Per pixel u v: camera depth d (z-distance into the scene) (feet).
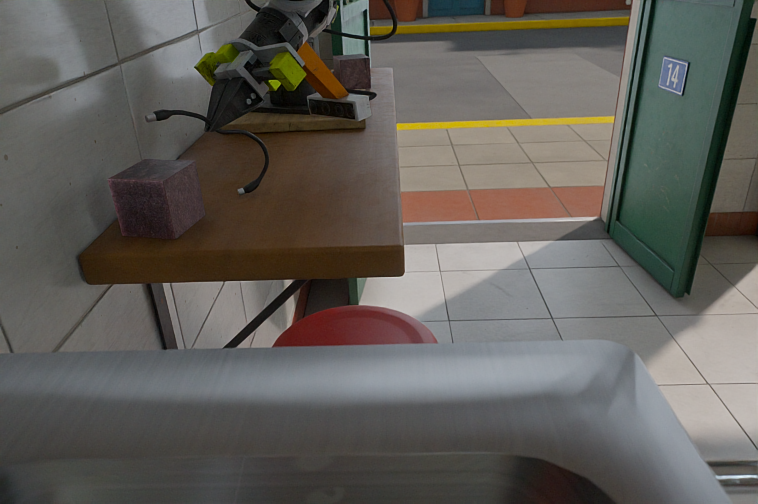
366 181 2.271
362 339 3.314
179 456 0.785
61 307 1.712
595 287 6.528
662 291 6.398
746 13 4.909
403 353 0.960
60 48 1.744
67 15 1.787
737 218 7.443
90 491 0.807
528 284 6.641
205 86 3.112
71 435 0.820
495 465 0.779
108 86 2.035
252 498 0.806
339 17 4.963
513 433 0.791
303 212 2.017
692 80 5.684
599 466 0.736
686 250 5.932
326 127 2.962
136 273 1.806
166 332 2.439
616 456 0.749
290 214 2.006
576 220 8.157
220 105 1.978
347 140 2.790
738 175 7.179
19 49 1.549
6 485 0.789
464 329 5.895
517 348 0.960
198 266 1.792
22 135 1.552
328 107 2.370
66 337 1.745
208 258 1.779
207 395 0.885
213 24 3.309
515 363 0.925
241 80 1.938
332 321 3.484
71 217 1.778
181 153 2.727
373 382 0.897
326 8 2.102
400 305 6.345
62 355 0.990
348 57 3.816
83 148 1.858
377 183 2.247
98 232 1.939
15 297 1.505
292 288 2.337
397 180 2.273
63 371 0.951
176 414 0.850
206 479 0.796
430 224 8.218
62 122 1.743
